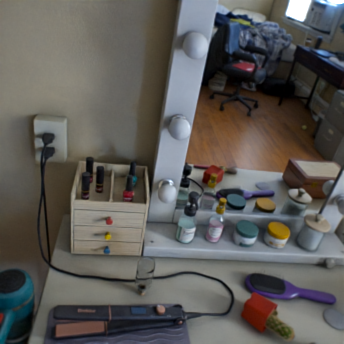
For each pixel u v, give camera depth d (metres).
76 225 0.800
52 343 0.654
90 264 0.834
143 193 0.857
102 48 0.768
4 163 0.904
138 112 0.860
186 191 0.912
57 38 0.747
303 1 0.679
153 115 0.868
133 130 0.886
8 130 0.854
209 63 0.729
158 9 0.735
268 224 0.955
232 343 0.719
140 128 0.885
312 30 0.712
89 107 0.841
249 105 0.792
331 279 0.928
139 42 0.768
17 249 1.075
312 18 0.699
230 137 0.834
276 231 0.930
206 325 0.745
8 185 0.942
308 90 0.785
